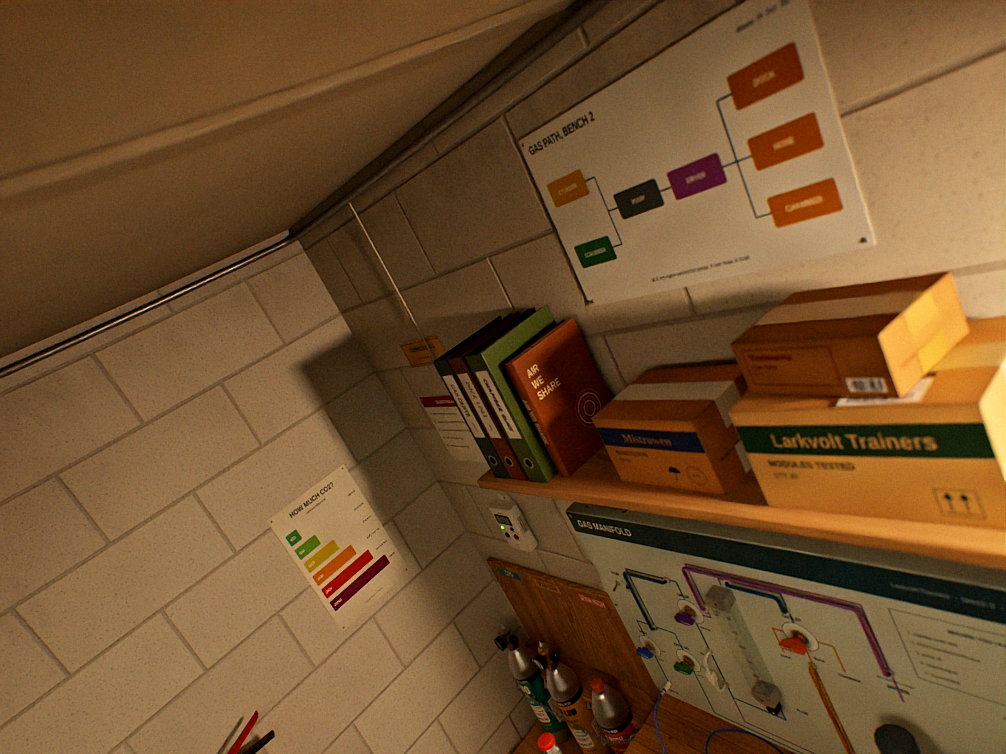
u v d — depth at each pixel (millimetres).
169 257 1230
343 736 1867
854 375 664
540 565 1856
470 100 1056
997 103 627
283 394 1807
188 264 1470
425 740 2012
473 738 2109
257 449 1762
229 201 988
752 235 851
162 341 1645
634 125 888
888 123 689
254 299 1775
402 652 1980
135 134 526
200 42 427
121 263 1044
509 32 811
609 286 1077
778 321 759
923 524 683
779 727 1223
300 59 549
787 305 790
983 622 800
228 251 1615
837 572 915
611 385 1212
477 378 1143
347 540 1892
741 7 726
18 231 627
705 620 1208
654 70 829
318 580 1839
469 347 1211
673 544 1151
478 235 1256
